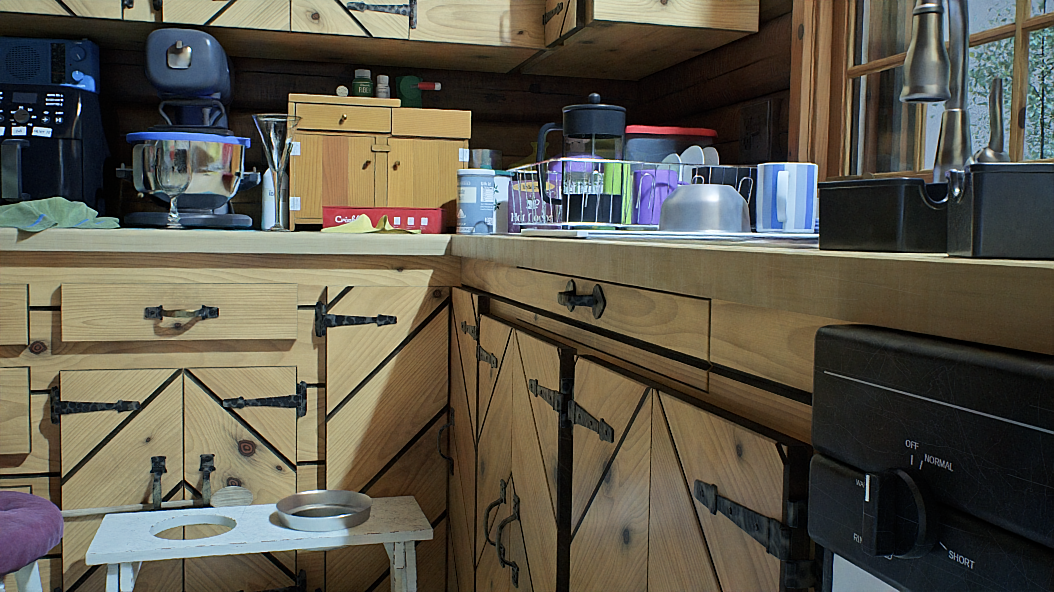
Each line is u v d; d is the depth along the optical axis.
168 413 1.729
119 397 1.705
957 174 0.542
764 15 1.944
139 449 1.720
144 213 1.926
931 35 1.064
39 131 1.901
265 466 1.779
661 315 0.890
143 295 1.707
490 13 2.106
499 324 1.445
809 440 0.644
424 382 1.846
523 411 1.304
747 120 1.933
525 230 1.512
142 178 1.886
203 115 2.158
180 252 1.737
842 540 0.528
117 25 1.967
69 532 1.699
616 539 0.945
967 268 0.462
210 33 2.032
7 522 1.450
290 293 1.773
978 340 0.455
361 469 1.826
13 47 2.024
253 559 1.785
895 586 0.485
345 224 1.867
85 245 1.672
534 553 1.247
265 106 2.354
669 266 0.813
